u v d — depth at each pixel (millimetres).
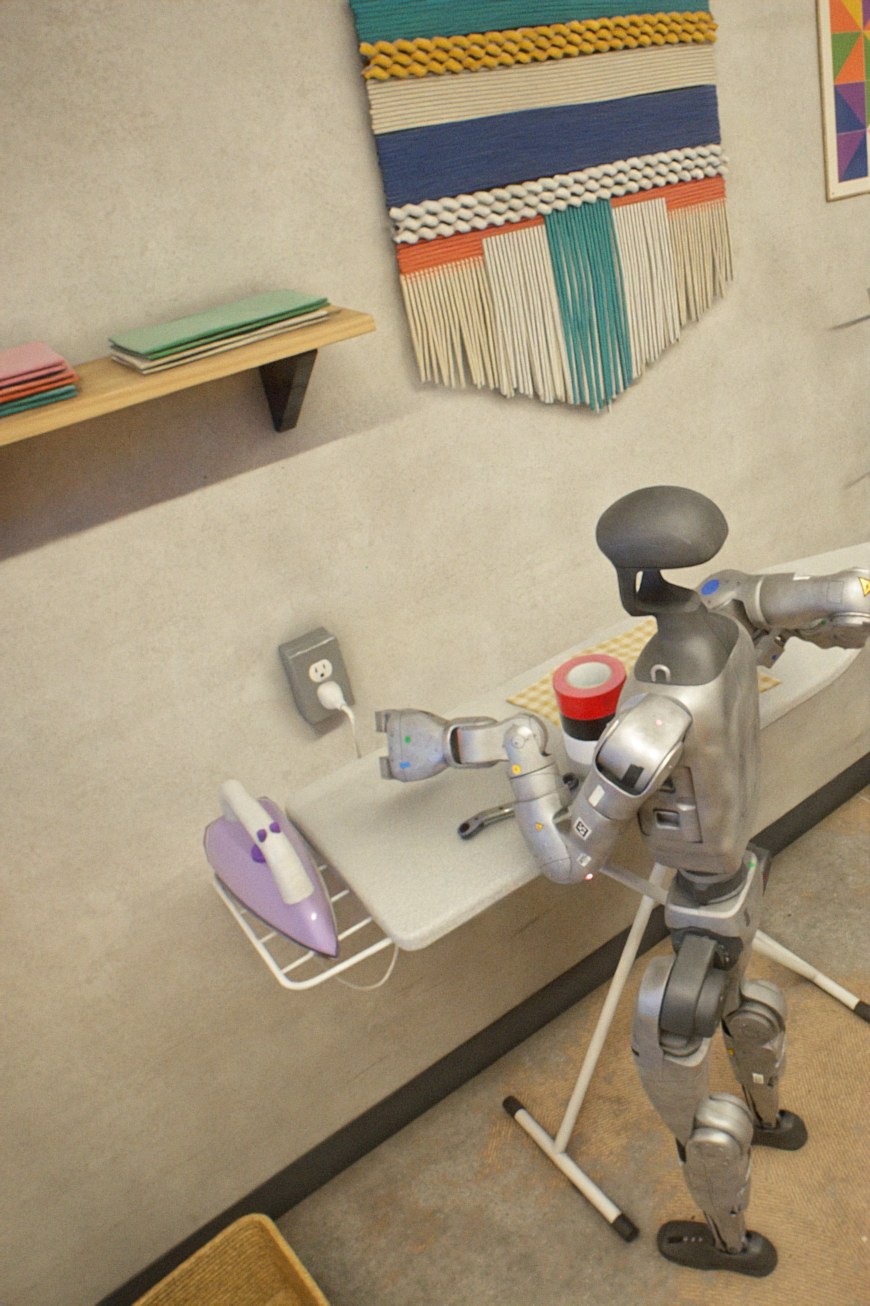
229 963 1540
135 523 1277
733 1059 1707
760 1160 1795
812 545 2270
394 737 1228
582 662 1399
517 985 2006
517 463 1679
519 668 1799
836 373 2168
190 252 1233
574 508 1787
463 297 1499
